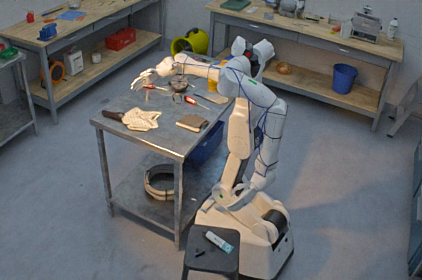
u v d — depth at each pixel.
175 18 5.073
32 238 2.582
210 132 3.358
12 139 3.490
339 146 3.684
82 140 3.544
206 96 2.577
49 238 2.600
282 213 2.316
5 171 3.122
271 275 2.310
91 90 4.296
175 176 2.210
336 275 2.478
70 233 2.657
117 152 3.434
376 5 3.752
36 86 3.837
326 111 4.200
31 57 3.895
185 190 2.812
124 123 2.283
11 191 2.937
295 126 3.922
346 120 4.076
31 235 2.603
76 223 2.737
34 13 3.731
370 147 3.698
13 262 2.395
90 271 2.414
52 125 3.712
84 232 2.677
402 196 3.133
